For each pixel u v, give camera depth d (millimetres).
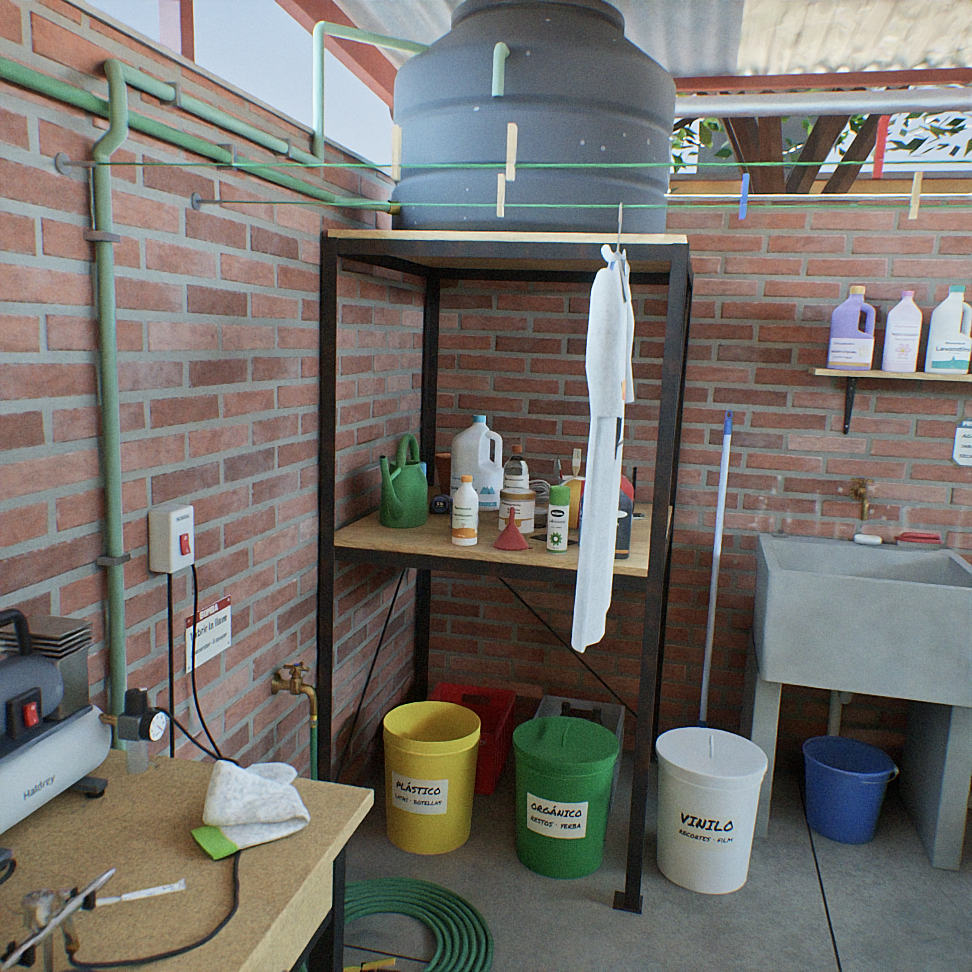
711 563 3213
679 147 6228
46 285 1406
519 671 3450
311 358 2362
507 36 2218
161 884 1083
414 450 2794
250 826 1187
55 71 1397
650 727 2355
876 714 3167
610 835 2809
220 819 1187
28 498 1407
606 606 1725
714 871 2524
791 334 3030
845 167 5043
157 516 1703
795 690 3217
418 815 2641
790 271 2999
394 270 2935
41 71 1367
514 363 3266
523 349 3250
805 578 2598
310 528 2442
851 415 3029
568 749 2573
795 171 5145
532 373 3258
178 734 1878
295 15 2369
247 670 2157
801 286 3001
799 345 3032
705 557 3214
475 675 3499
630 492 2542
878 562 2977
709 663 3021
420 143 2360
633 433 3208
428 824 2645
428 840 2657
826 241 2962
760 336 3054
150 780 1323
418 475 2668
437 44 2336
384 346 2898
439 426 3369
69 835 1178
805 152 5099
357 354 2681
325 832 1204
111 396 1532
